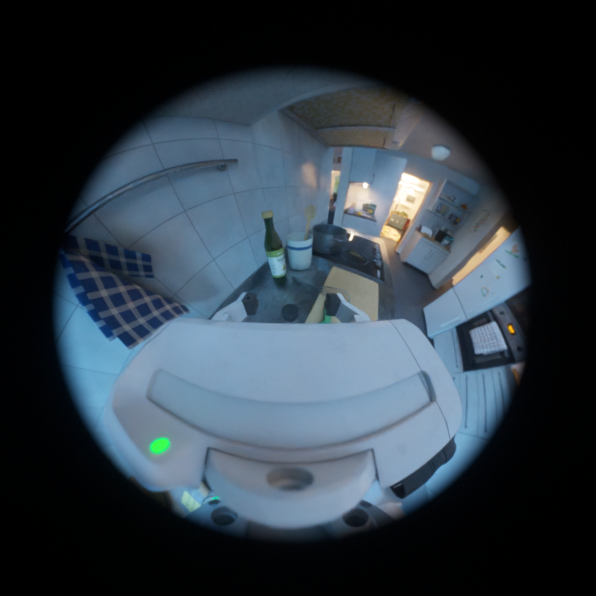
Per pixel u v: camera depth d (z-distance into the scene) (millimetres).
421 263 1550
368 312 319
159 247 119
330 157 385
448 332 597
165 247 130
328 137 204
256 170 189
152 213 77
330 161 414
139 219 62
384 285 408
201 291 258
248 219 281
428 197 772
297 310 249
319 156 318
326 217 853
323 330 51
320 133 179
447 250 920
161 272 142
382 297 372
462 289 473
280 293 417
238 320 87
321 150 294
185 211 129
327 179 520
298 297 400
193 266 209
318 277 455
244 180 188
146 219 73
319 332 50
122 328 53
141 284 109
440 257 1124
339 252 547
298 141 187
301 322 342
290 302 390
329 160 399
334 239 450
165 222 107
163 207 88
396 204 3245
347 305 81
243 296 91
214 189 149
